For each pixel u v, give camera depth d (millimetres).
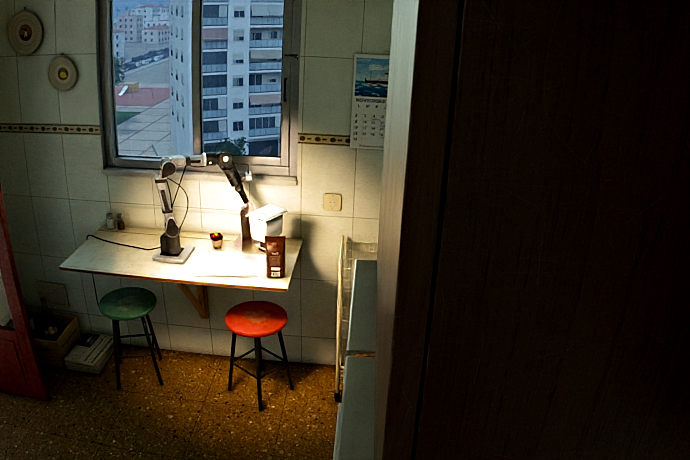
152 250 2460
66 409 2356
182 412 2486
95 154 2552
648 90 239
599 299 276
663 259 269
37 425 2210
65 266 2226
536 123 245
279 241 2290
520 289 273
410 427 306
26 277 2788
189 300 2613
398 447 312
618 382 296
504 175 253
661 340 287
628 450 317
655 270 272
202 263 2388
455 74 243
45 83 2420
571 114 243
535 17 228
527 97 240
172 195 2632
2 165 2557
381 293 527
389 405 300
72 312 2865
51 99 2449
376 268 847
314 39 2396
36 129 2497
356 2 2344
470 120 244
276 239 2286
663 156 250
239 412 2543
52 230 2689
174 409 2497
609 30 230
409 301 277
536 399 298
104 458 2117
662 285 275
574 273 271
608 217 261
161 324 2887
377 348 560
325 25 2376
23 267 2766
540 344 285
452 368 289
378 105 2494
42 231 2690
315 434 2457
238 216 2675
